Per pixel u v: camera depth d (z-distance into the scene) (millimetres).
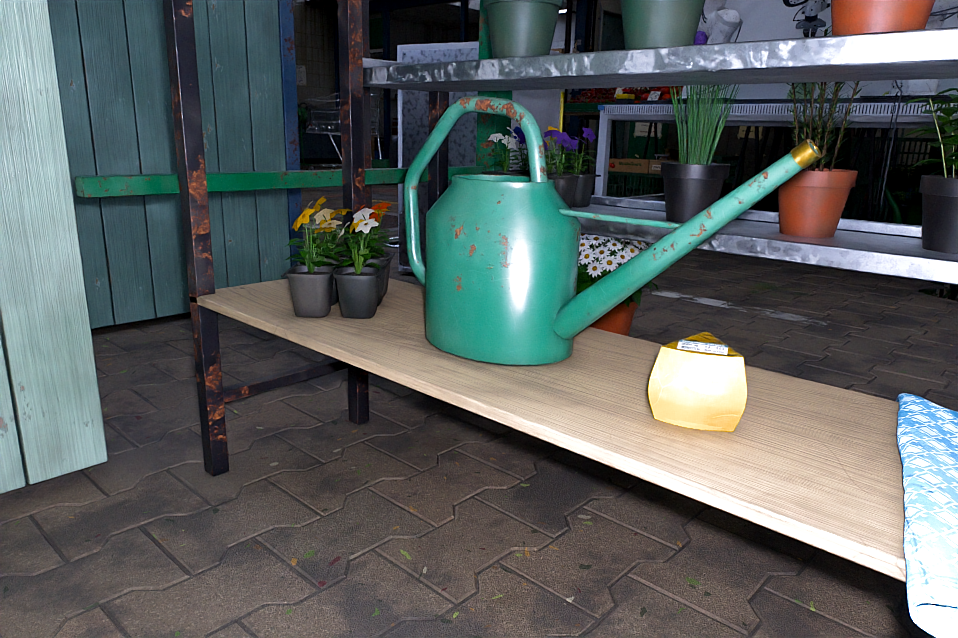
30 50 934
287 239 2222
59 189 993
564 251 740
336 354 814
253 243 2138
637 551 955
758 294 2553
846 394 707
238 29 1969
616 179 5465
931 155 4401
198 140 996
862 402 686
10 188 949
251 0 1978
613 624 810
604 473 1173
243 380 1560
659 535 994
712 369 590
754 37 4171
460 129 2456
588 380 728
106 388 1493
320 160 11118
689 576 902
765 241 983
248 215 2107
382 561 918
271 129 2104
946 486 497
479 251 739
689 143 1133
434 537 974
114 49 1745
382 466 1176
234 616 809
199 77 1915
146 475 1129
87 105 1727
